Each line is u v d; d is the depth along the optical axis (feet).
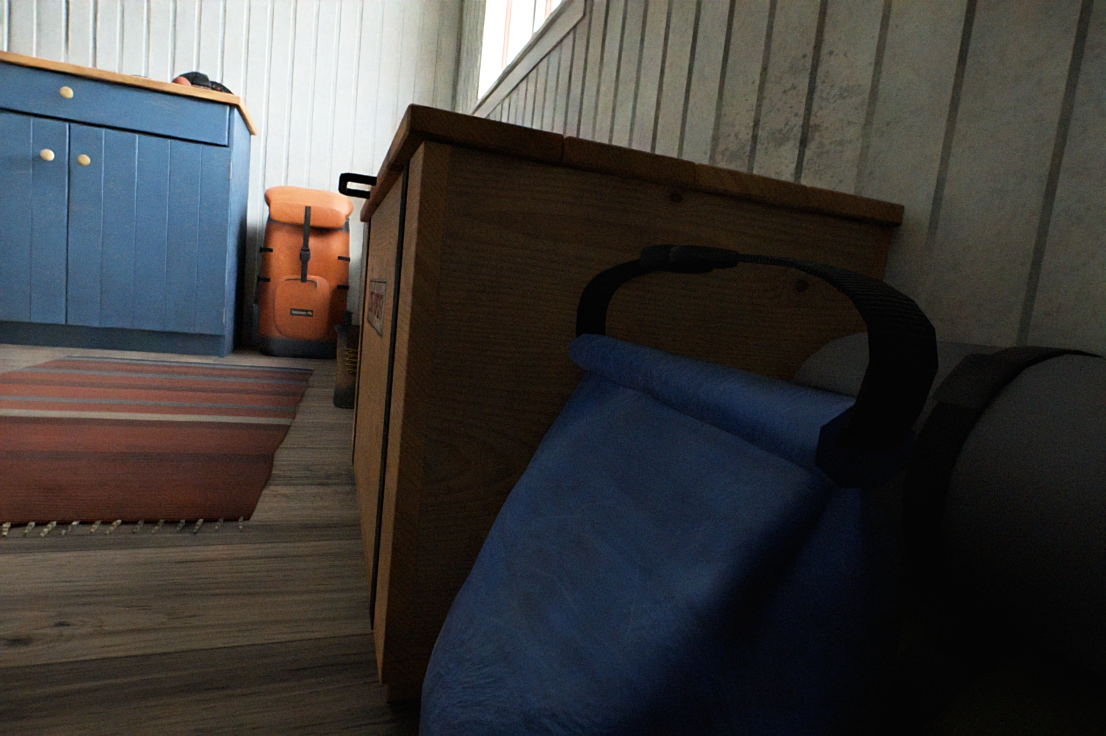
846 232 1.632
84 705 1.383
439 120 1.209
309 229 7.124
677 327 1.494
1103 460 0.764
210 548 2.212
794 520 0.534
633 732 0.578
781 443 0.533
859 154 1.889
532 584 0.752
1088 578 0.754
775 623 0.569
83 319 6.291
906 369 0.465
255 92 7.812
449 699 0.759
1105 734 0.814
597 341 1.093
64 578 1.909
